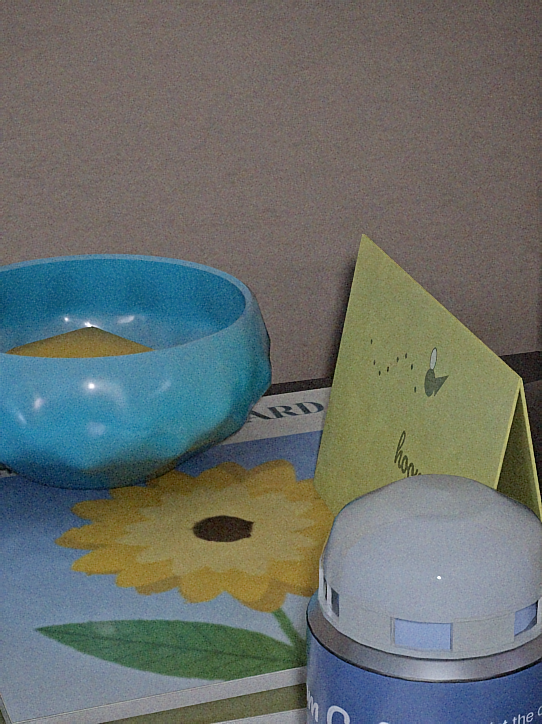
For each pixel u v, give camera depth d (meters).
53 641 0.649
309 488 0.772
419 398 0.665
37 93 0.934
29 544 0.724
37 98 0.935
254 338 0.768
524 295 1.066
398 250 1.030
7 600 0.679
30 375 0.719
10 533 0.734
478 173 1.029
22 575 0.698
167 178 0.972
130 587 0.688
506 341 1.073
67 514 0.750
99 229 0.970
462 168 1.025
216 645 0.645
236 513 0.749
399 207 1.021
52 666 0.632
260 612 0.668
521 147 1.032
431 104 1.005
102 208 0.966
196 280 0.839
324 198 1.005
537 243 1.057
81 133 0.949
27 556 0.714
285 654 0.639
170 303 0.856
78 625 0.660
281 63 0.970
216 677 0.624
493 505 0.659
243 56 0.962
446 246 1.039
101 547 0.721
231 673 0.627
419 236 1.031
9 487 0.776
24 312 0.853
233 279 0.815
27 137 0.940
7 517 0.748
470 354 0.623
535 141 1.033
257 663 0.633
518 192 1.041
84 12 0.927
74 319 0.865
